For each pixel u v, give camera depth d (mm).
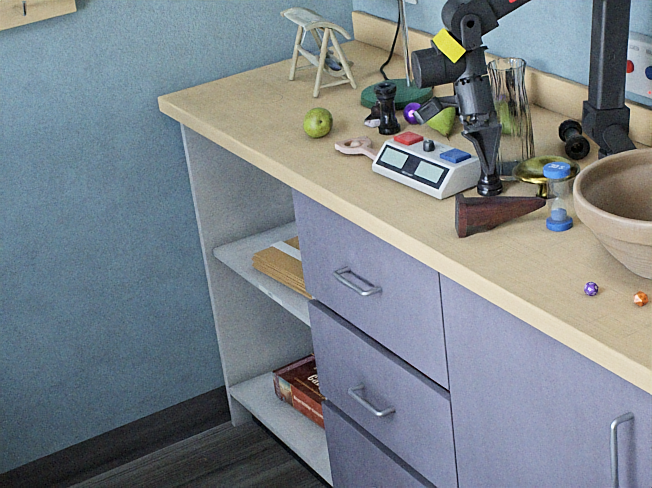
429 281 2216
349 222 2408
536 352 1995
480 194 2289
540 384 2013
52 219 3001
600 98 2181
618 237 1865
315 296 2643
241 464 3230
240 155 2684
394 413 2494
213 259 3192
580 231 2119
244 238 3214
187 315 3262
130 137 3034
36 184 2955
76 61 2911
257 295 3290
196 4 3013
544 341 1966
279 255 3015
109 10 2913
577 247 2069
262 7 3100
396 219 2245
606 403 1876
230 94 2952
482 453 2242
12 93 2861
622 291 1925
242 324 3294
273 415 3193
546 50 2611
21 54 2844
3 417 3096
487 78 2127
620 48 2151
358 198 2344
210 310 3292
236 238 3206
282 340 3372
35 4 2803
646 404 1795
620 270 1984
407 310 2317
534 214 2197
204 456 3281
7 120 2875
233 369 3324
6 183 2919
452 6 2094
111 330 3168
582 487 2001
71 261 3058
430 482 2487
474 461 2276
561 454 2023
